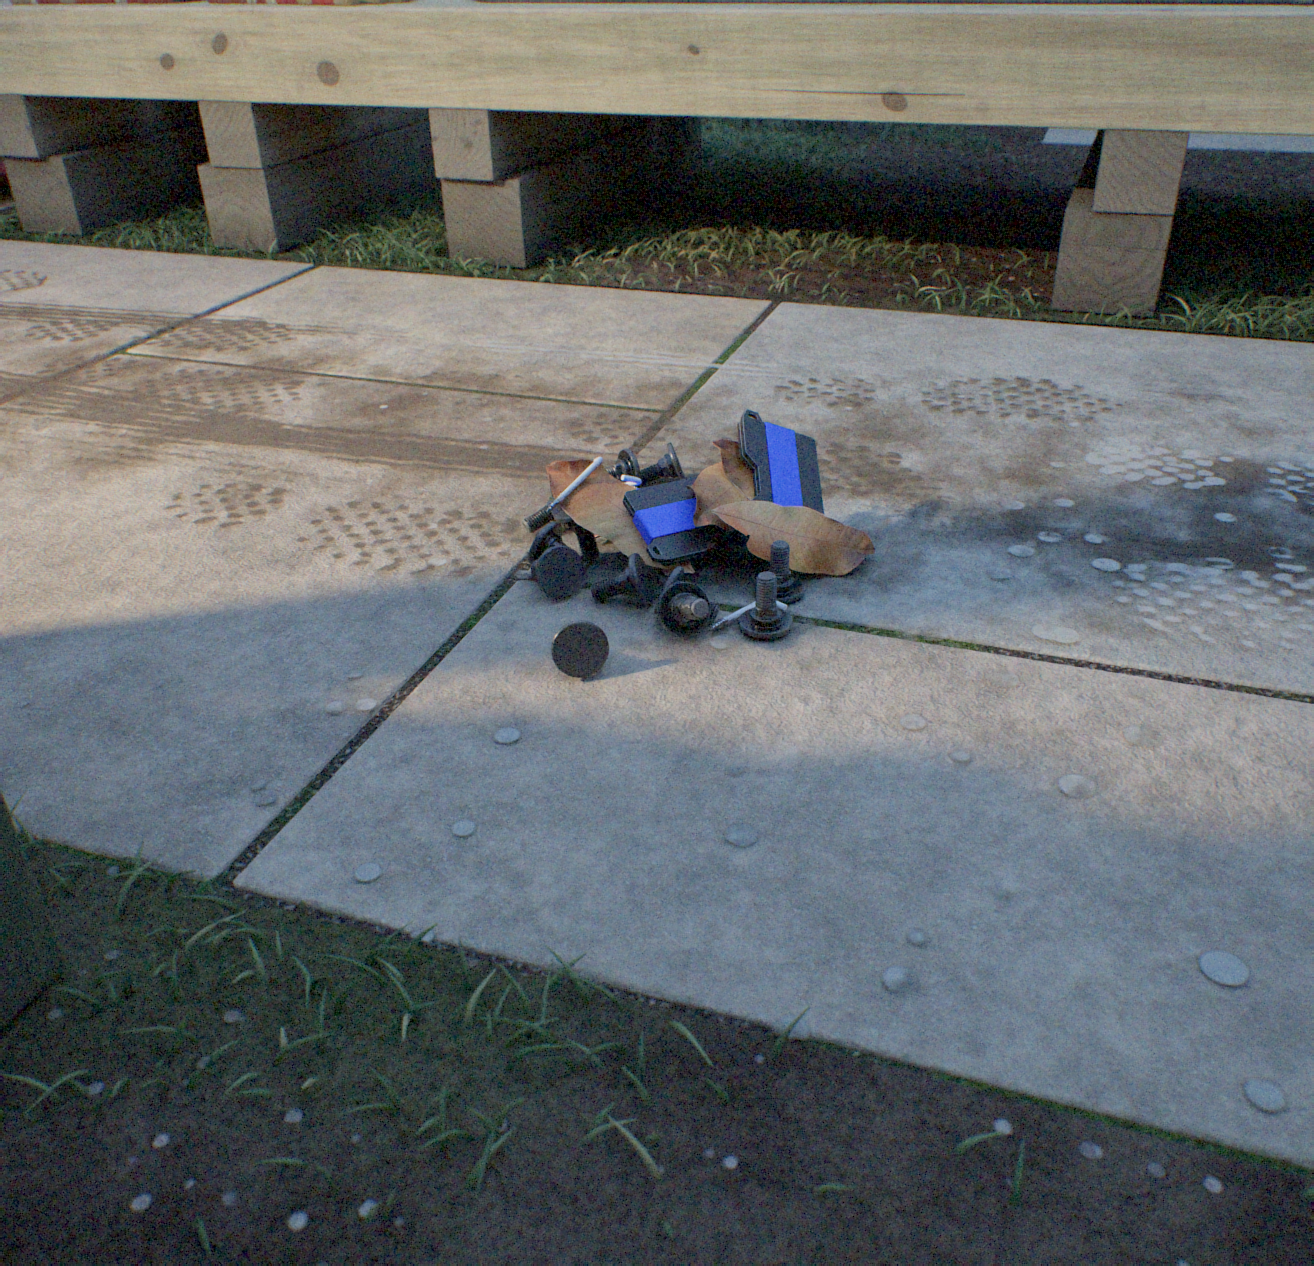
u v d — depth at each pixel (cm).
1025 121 114.2
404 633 69.2
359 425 97.4
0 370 111.3
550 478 74.4
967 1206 38.0
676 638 68.1
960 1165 39.2
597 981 46.4
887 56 115.4
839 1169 39.1
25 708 63.2
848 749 58.7
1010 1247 36.8
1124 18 107.5
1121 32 108.1
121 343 117.9
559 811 55.0
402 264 144.0
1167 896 49.6
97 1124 41.3
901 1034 43.8
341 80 135.0
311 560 77.3
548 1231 37.6
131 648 68.2
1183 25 106.3
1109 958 46.8
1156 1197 38.2
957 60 113.6
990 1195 38.3
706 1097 41.7
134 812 55.6
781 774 57.1
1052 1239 37.0
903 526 80.1
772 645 67.2
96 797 56.6
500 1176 39.2
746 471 75.1
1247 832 53.0
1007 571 74.0
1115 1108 41.0
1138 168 113.0
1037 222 157.3
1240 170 186.3
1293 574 73.4
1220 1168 39.0
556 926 48.8
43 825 54.9
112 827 54.7
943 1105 41.2
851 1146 39.8
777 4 123.9
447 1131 40.7
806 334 117.1
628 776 57.2
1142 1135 40.1
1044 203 168.0
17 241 157.3
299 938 48.6
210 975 47.0
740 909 49.4
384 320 123.7
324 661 66.7
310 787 57.3
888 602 71.3
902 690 63.1
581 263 139.9
